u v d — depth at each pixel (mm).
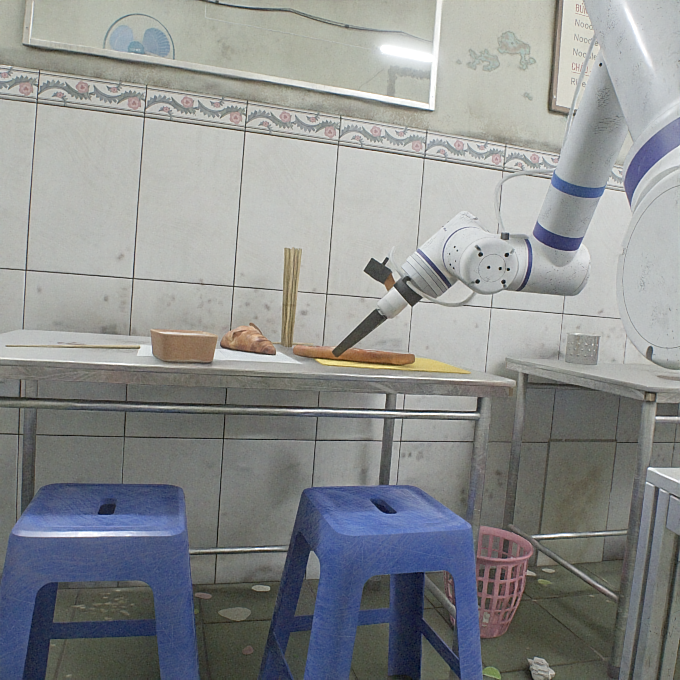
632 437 1975
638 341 496
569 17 1782
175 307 1548
